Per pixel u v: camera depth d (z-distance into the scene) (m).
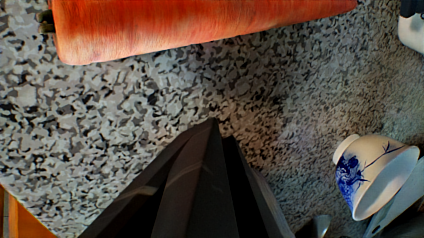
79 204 0.164
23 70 0.112
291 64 0.188
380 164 0.228
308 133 0.240
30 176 0.139
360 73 0.232
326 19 0.181
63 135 0.137
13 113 0.118
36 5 0.102
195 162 0.052
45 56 0.114
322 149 0.266
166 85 0.152
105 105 0.140
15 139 0.125
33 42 0.108
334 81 0.220
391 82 0.266
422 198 0.658
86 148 0.148
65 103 0.129
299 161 0.257
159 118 0.161
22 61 0.110
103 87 0.135
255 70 0.176
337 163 0.269
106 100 0.139
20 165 0.133
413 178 0.431
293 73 0.193
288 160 0.247
